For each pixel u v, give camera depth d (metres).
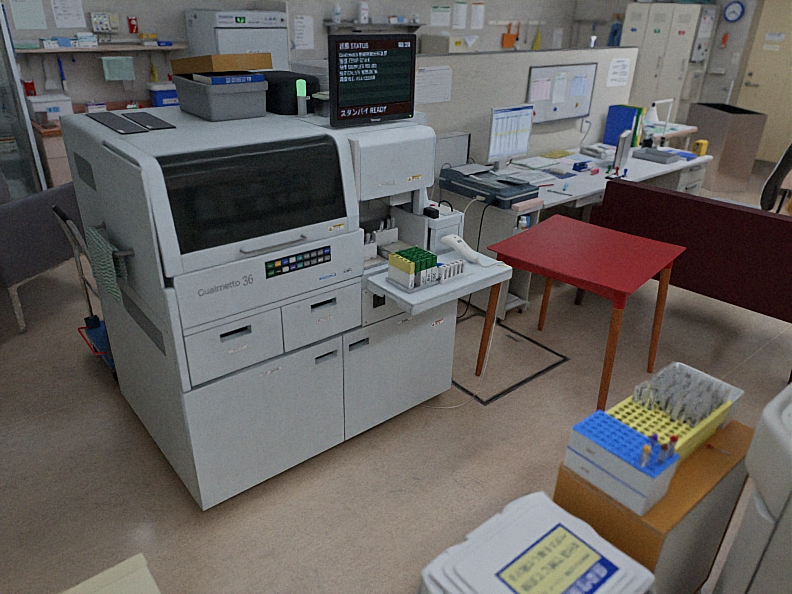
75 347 3.238
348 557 2.075
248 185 2.355
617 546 1.490
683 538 1.527
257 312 1.977
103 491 2.315
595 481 1.492
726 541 2.185
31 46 4.287
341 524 2.204
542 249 2.799
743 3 6.615
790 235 2.898
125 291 2.136
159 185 1.661
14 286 3.253
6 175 4.515
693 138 6.662
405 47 2.201
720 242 3.134
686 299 3.991
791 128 6.579
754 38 6.616
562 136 4.633
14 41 4.337
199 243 2.248
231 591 1.944
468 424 2.746
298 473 2.433
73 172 2.262
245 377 2.044
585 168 4.109
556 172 3.995
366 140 2.072
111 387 2.922
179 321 1.805
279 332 2.067
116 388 2.916
